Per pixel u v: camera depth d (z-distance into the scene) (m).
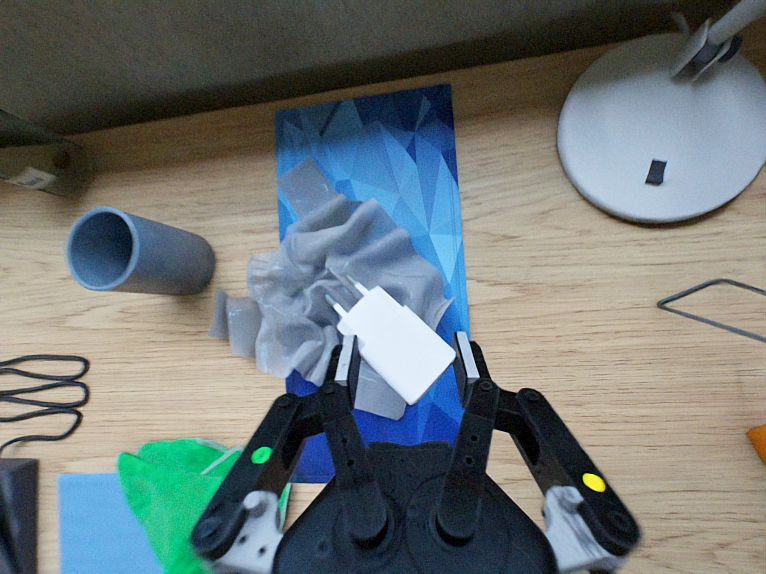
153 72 0.378
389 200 0.336
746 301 0.285
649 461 0.290
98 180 0.396
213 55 0.359
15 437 0.394
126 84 0.394
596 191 0.293
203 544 0.092
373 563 0.088
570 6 0.327
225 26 0.325
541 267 0.313
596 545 0.095
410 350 0.168
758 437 0.265
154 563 0.356
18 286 0.406
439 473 0.109
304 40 0.347
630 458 0.292
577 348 0.304
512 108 0.325
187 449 0.341
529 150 0.320
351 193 0.343
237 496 0.104
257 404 0.349
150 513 0.340
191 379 0.363
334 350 0.172
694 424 0.286
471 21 0.337
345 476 0.103
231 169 0.369
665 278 0.296
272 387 0.348
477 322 0.319
